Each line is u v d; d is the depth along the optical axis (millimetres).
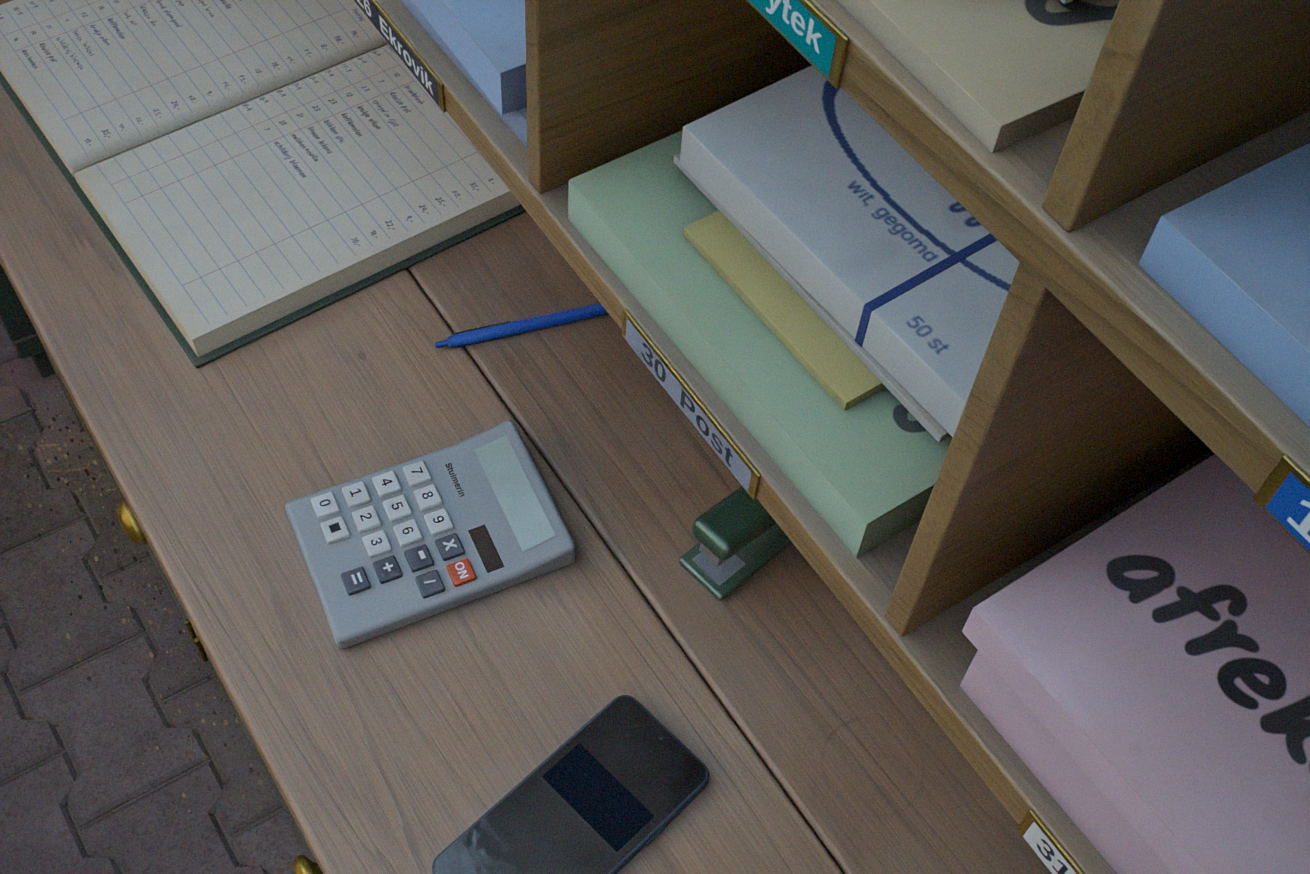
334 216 1018
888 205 545
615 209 576
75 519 1932
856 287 520
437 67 651
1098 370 415
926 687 495
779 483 533
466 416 950
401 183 1039
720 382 547
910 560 470
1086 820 458
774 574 895
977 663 473
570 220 601
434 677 844
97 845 1682
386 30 676
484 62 604
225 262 988
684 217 575
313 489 912
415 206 1027
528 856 777
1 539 1903
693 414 561
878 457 514
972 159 351
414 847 786
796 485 531
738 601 883
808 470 518
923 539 456
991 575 506
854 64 375
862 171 554
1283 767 426
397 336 985
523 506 891
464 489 901
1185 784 421
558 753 811
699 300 551
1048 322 368
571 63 563
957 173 358
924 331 510
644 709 830
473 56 613
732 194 556
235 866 1677
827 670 859
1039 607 452
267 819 1712
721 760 824
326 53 1122
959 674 493
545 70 558
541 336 991
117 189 1020
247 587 871
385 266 1014
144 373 956
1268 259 313
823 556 520
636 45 576
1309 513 304
